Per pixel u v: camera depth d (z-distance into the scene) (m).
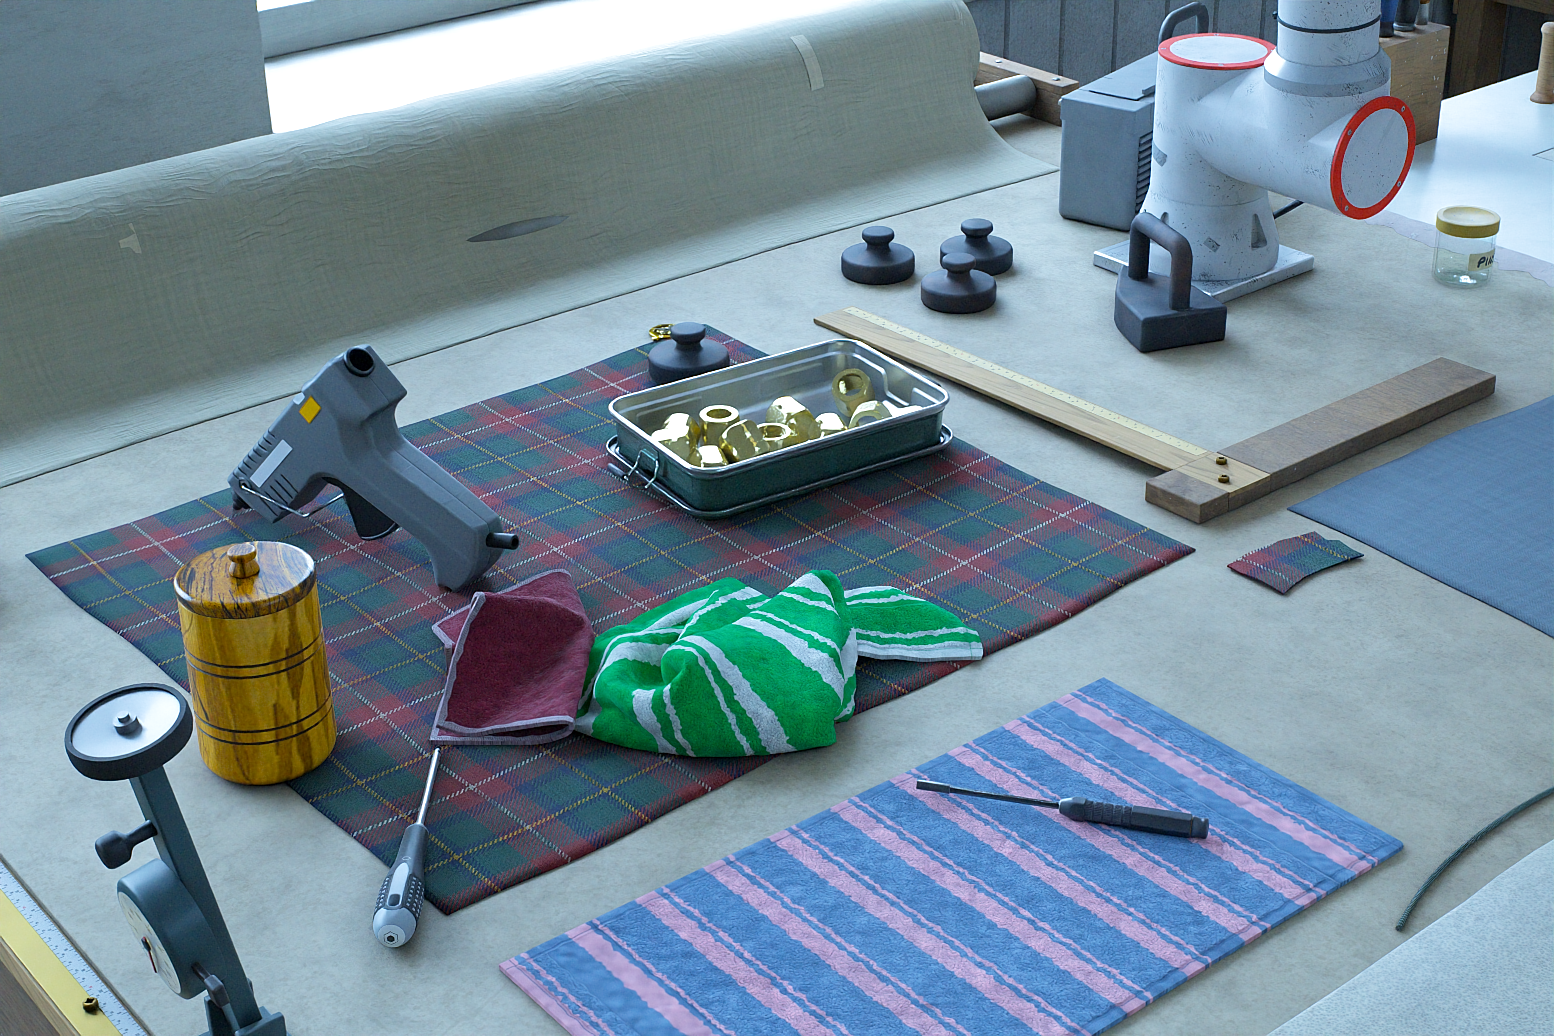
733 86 2.497
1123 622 1.705
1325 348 2.149
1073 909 1.392
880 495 1.893
